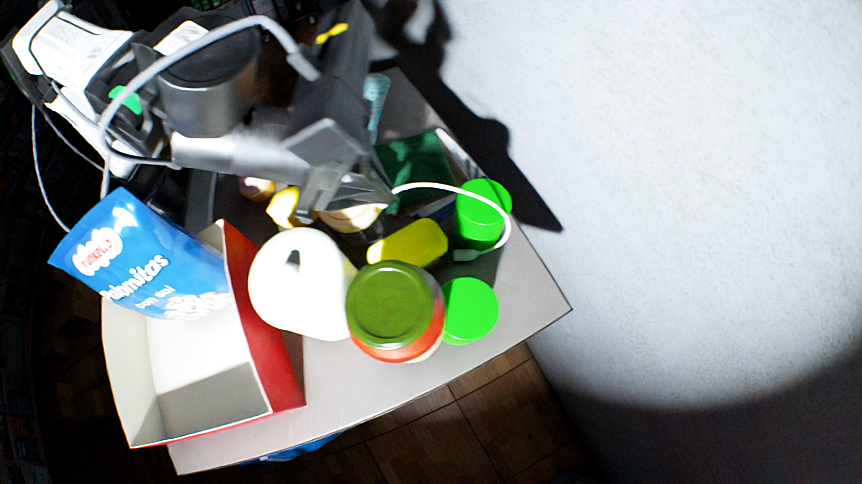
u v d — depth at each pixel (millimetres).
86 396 572
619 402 660
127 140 116
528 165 651
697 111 236
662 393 473
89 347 730
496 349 346
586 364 780
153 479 795
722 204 253
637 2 221
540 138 560
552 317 362
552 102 472
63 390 518
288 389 291
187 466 250
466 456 1046
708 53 183
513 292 375
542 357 1128
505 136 681
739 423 270
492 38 517
